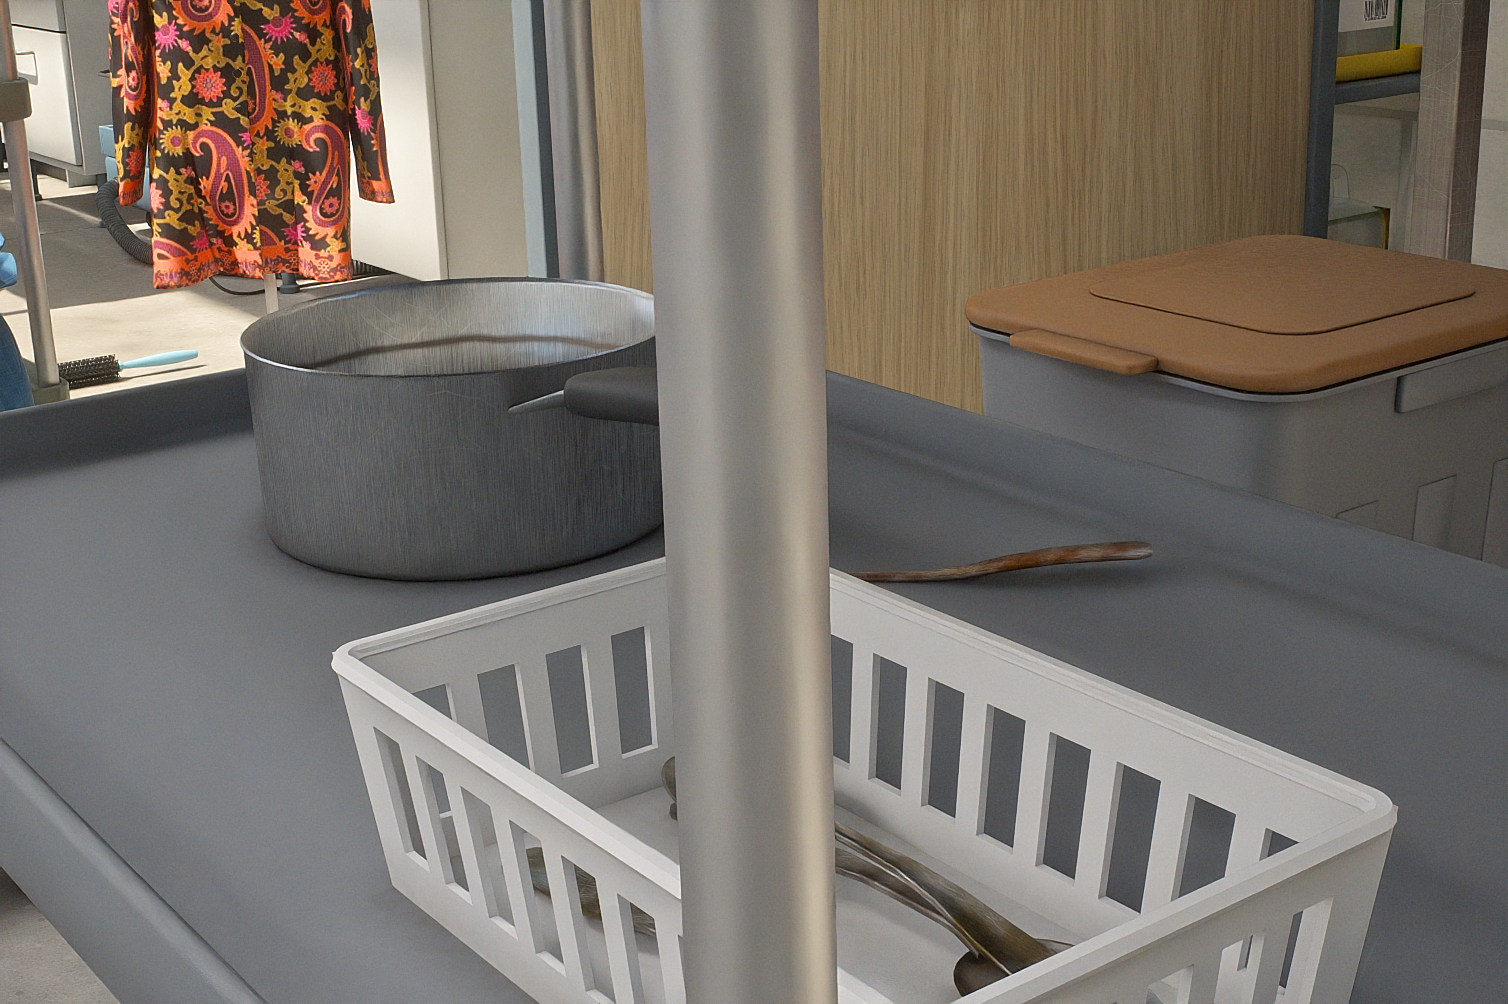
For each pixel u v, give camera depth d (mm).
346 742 676
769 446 290
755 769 304
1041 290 1446
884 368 1980
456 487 802
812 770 309
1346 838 444
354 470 806
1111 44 2060
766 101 276
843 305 1931
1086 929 536
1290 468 1257
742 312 283
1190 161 2168
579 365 807
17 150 2397
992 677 554
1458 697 683
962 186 1985
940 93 1942
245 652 754
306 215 2353
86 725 695
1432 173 1725
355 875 589
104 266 4222
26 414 976
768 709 302
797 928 314
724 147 276
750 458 290
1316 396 1238
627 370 727
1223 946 432
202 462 986
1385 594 752
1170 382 1282
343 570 825
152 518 907
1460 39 1678
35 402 2466
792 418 290
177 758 668
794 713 304
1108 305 1396
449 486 802
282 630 773
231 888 584
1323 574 773
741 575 295
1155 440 1314
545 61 1671
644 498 852
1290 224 2289
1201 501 815
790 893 312
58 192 5151
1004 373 1413
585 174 1096
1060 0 2005
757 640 298
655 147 283
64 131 4594
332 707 704
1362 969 525
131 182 2316
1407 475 1328
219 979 482
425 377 787
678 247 283
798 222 283
